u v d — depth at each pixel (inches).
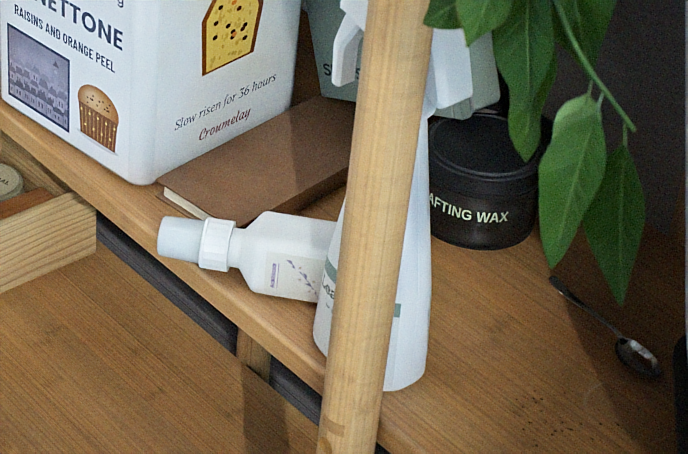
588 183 22.42
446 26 24.38
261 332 38.00
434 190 40.04
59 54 41.96
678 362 35.29
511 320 38.15
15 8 42.63
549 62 22.83
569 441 35.04
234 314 38.66
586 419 35.59
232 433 55.27
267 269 37.98
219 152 42.27
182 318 59.91
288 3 42.44
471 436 35.08
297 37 43.44
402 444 35.08
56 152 43.08
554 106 49.82
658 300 38.87
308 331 37.65
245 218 40.07
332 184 41.65
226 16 40.94
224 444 54.85
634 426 35.45
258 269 38.06
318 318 36.79
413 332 35.40
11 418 55.56
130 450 54.51
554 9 23.13
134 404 56.26
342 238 32.66
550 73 22.98
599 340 37.67
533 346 37.44
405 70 30.03
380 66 30.09
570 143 22.66
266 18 42.08
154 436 55.06
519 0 23.21
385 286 32.75
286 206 40.69
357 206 31.86
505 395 36.12
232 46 41.61
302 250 37.69
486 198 39.39
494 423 35.41
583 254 40.20
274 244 37.80
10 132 44.60
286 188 41.10
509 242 40.25
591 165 22.45
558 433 35.22
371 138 30.93
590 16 22.88
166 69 40.22
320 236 38.01
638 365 36.93
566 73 49.02
